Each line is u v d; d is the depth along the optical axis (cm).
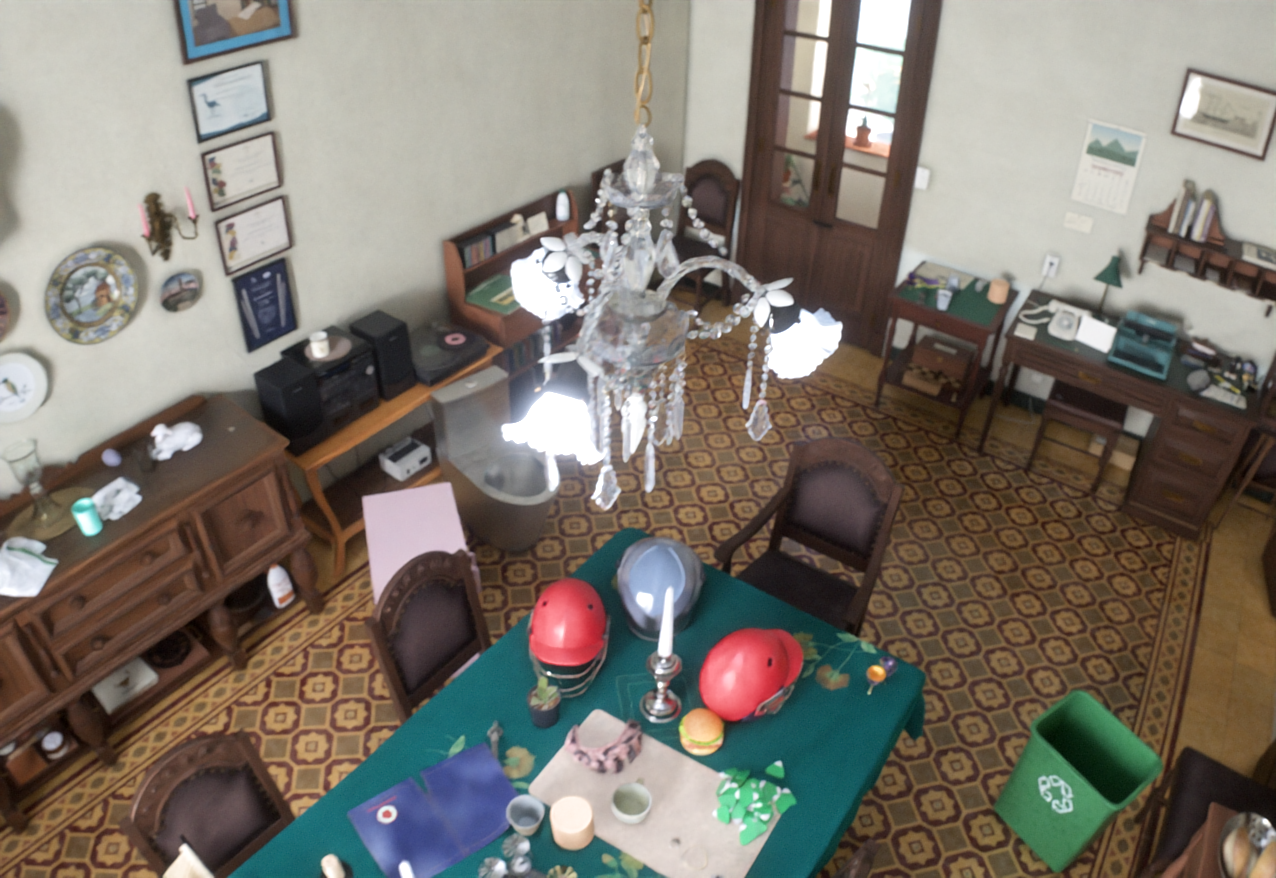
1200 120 353.5
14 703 236.5
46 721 279.9
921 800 275.7
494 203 423.5
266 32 286.9
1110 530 390.8
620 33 455.8
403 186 370.8
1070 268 429.1
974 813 269.7
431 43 353.4
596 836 194.3
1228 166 354.8
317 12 302.3
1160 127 368.5
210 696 308.1
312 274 346.6
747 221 545.1
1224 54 334.5
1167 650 325.2
